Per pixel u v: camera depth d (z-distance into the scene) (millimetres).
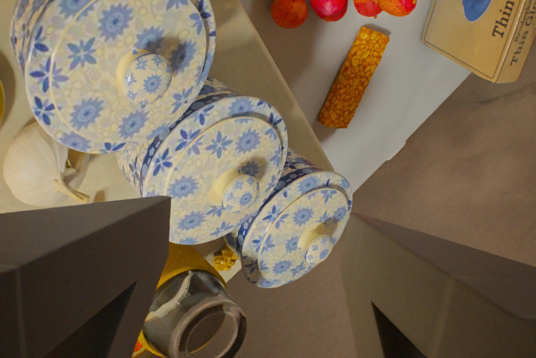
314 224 514
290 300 883
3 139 402
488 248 815
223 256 601
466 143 907
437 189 888
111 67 320
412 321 69
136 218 80
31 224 63
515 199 835
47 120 323
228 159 412
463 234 838
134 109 345
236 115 406
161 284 457
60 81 309
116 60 320
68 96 316
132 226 79
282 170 507
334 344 826
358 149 806
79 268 61
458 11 709
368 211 911
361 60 693
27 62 299
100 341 75
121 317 78
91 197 477
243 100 406
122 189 493
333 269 884
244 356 864
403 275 73
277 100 548
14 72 382
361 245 92
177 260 474
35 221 65
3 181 418
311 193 496
